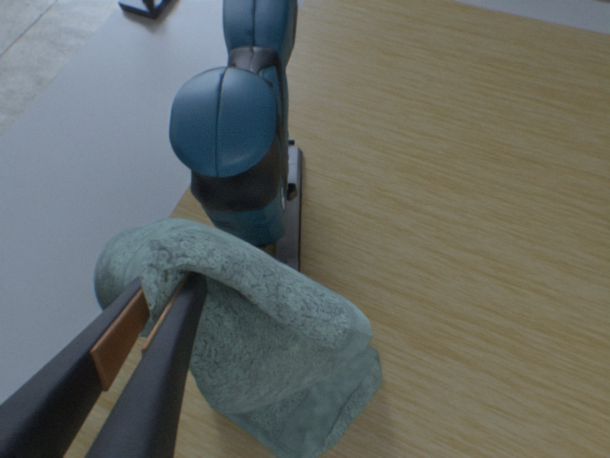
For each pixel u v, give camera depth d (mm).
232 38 312
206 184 226
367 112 435
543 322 333
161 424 55
